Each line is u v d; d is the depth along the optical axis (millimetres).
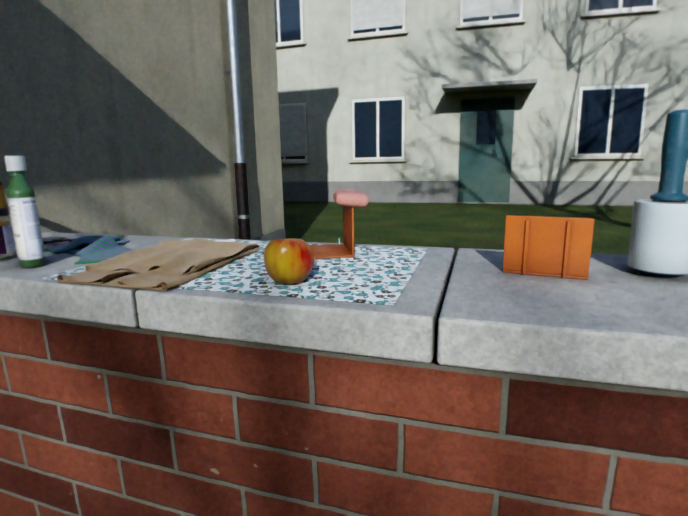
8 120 1835
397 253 830
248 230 3631
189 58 2965
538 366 471
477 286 611
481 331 482
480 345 486
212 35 3199
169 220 2862
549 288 594
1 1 1770
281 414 627
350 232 810
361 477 609
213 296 590
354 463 607
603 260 747
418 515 593
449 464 562
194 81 3032
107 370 719
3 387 819
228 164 3500
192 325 605
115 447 755
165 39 2730
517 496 543
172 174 2867
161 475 734
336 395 592
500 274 672
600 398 487
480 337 484
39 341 757
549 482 526
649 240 618
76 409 765
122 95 2428
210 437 680
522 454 529
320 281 650
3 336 786
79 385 749
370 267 727
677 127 593
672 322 461
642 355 436
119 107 2413
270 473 658
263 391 628
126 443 743
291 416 623
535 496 535
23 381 796
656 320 468
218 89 3312
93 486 798
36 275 724
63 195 2111
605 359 448
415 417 563
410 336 509
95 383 735
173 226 2903
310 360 593
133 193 2549
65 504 839
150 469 739
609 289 583
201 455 694
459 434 549
